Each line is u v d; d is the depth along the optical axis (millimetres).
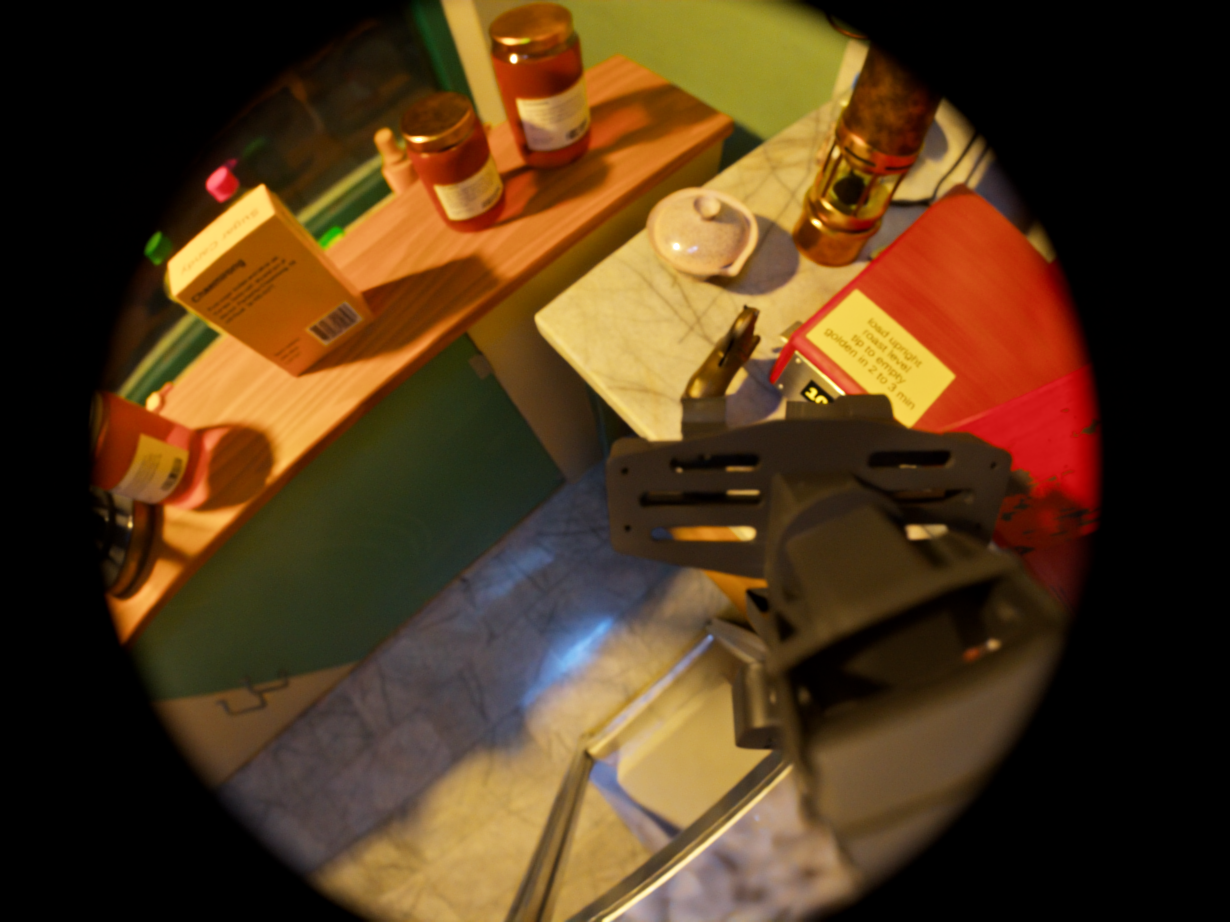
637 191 486
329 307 414
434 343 452
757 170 520
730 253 426
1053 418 207
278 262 344
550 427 857
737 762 847
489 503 939
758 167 522
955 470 146
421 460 627
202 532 420
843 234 426
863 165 350
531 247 469
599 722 1117
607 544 1232
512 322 535
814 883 310
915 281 359
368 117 1820
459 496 808
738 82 660
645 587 1194
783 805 332
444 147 377
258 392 457
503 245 473
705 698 900
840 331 353
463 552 1063
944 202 379
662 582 1193
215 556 456
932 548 108
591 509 1262
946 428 291
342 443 483
